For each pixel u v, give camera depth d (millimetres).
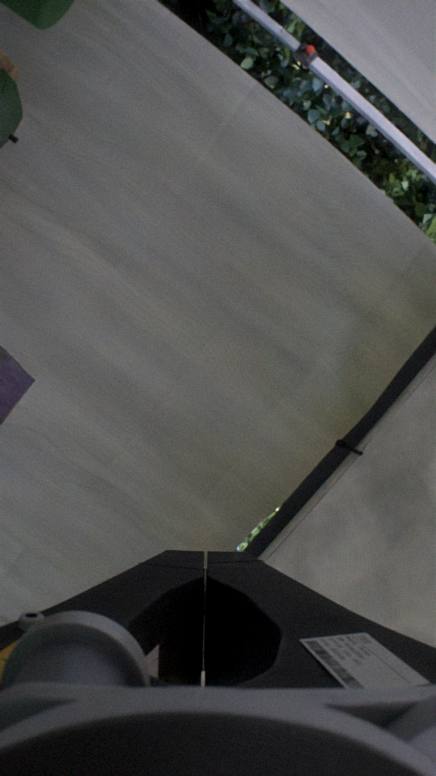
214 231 1869
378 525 1922
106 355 1895
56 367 1888
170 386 1941
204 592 130
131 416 1935
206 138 1814
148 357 1924
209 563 138
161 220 1852
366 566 1883
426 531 1811
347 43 1536
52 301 1856
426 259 1920
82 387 1907
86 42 1723
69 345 1876
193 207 1850
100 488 1992
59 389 1901
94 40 1724
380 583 1827
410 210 3590
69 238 1805
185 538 2036
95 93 1752
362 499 2003
